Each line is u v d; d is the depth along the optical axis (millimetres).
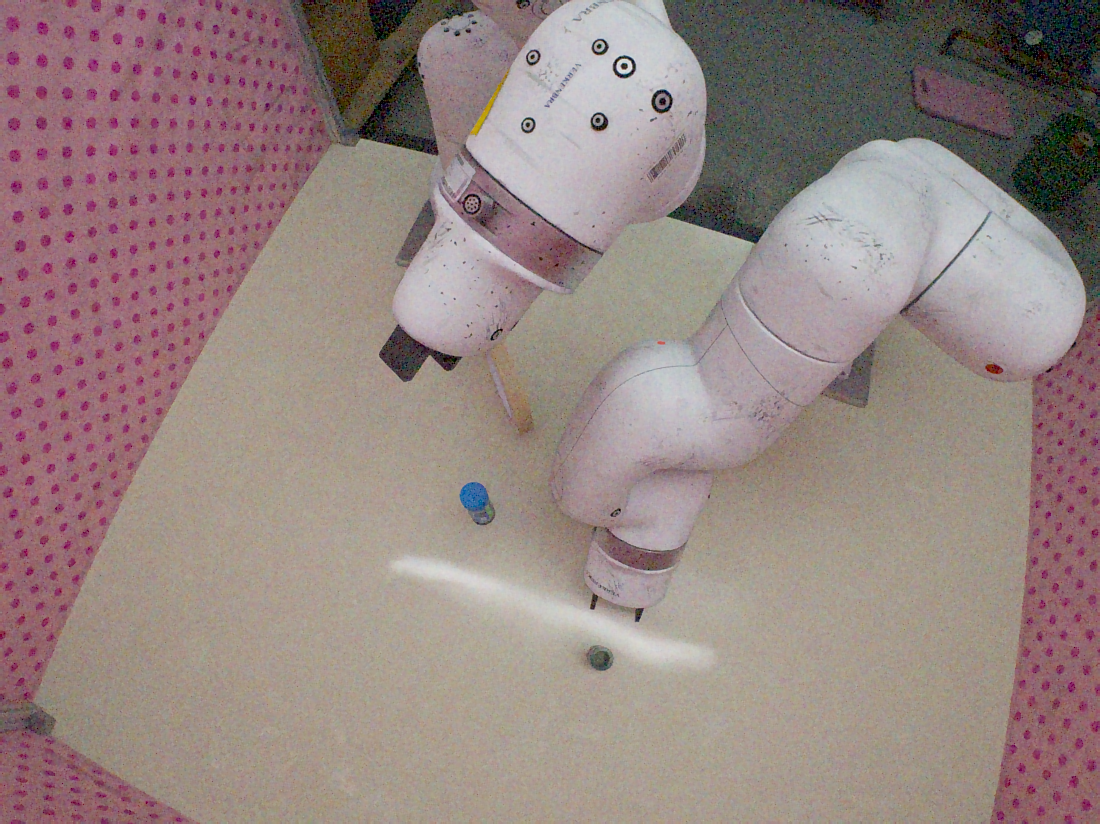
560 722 550
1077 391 596
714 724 549
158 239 558
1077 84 1815
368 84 1487
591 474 373
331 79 1342
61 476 521
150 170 516
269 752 532
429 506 622
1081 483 553
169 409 656
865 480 638
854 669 567
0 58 334
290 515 616
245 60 581
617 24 191
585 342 692
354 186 772
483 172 216
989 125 1806
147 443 635
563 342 692
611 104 195
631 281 723
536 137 205
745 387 309
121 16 415
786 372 291
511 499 626
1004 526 620
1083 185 1566
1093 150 1581
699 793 527
